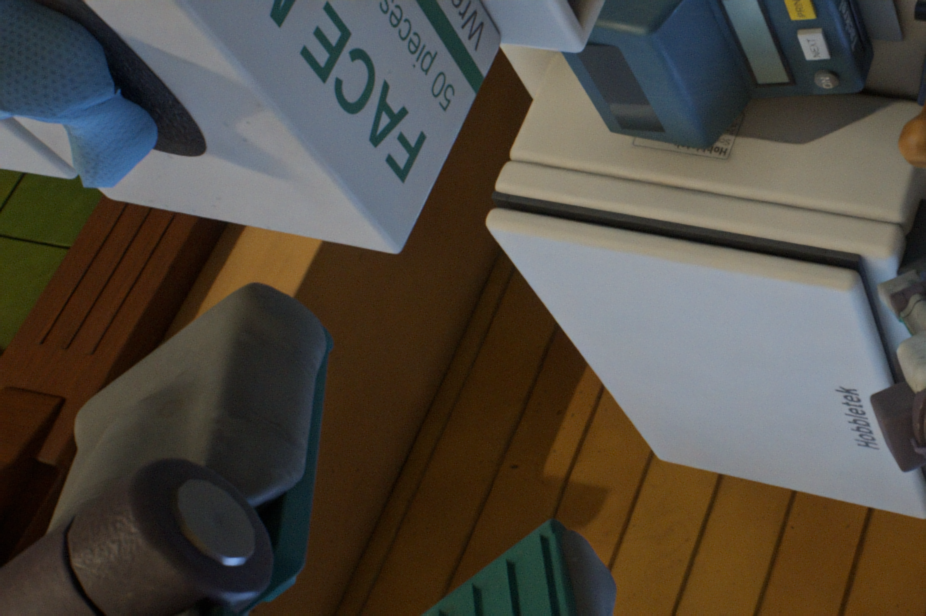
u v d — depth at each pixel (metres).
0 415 1.547
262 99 0.374
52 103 0.359
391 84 0.424
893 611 1.659
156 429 0.142
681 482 1.790
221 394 0.145
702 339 1.008
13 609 0.120
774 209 0.904
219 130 0.398
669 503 1.780
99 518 0.120
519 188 0.948
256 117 0.384
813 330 0.937
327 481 1.738
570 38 0.468
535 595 0.182
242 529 0.127
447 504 1.839
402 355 1.840
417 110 0.439
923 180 0.911
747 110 0.945
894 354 1.001
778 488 1.761
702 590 1.716
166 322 1.626
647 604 1.721
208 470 0.129
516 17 0.466
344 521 1.784
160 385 0.155
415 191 0.445
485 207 1.968
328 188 0.413
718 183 0.921
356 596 1.801
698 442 1.221
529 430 1.869
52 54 0.360
